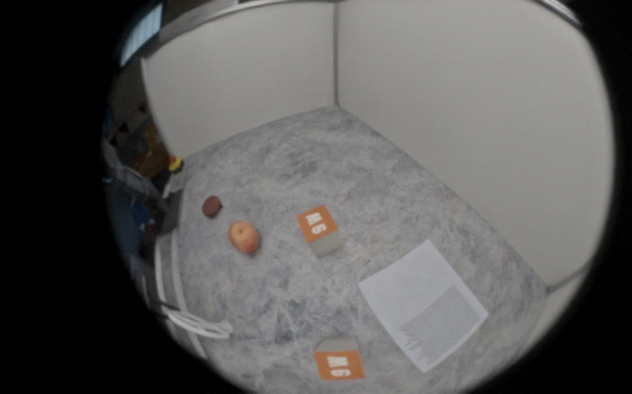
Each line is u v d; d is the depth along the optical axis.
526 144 0.227
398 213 0.414
